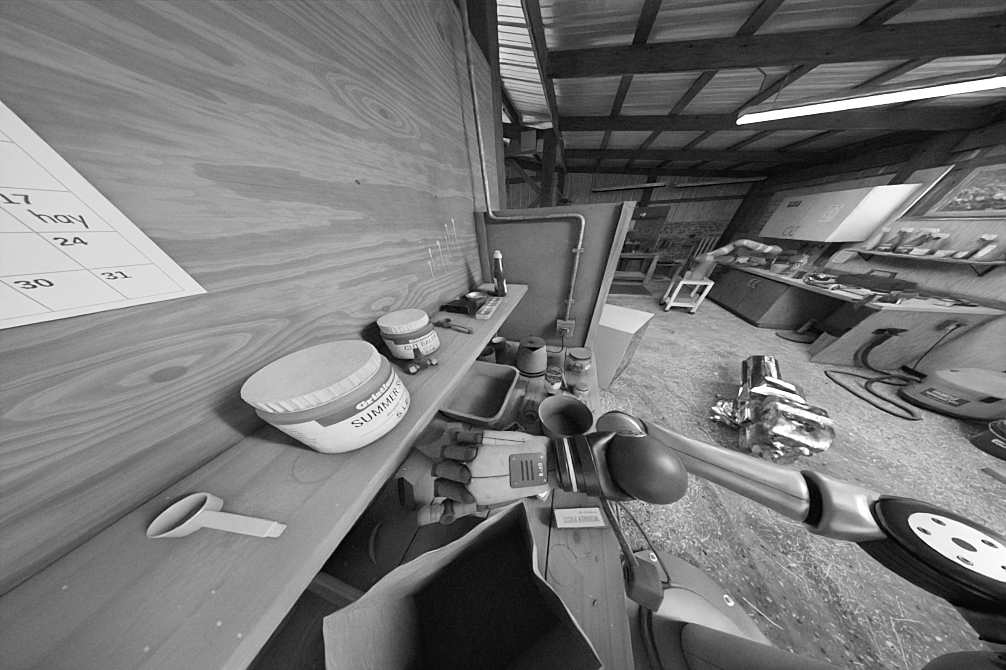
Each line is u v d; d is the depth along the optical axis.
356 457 0.267
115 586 0.175
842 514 0.278
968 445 1.310
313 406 0.216
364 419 0.254
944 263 1.759
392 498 0.566
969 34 1.073
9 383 0.166
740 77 1.619
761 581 0.860
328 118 0.341
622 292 4.368
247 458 0.272
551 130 2.493
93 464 0.202
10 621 0.161
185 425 0.251
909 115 1.803
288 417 0.211
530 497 0.555
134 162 0.200
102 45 0.180
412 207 0.540
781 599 0.818
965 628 0.746
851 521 0.272
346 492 0.232
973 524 0.246
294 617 0.391
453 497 0.203
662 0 1.117
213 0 0.227
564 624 0.330
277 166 0.293
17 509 0.175
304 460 0.267
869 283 1.976
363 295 0.446
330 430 0.235
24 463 0.175
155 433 0.232
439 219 0.653
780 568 0.890
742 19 1.183
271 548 0.193
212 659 0.143
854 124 1.902
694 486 1.172
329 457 0.269
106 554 0.194
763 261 3.133
